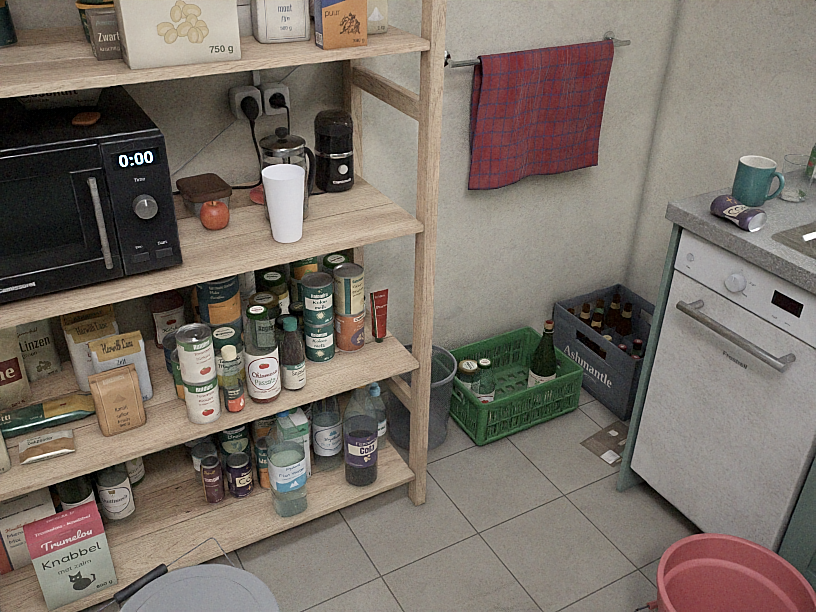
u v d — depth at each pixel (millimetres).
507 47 2154
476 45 2101
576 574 2006
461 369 2516
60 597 1738
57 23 1581
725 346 1787
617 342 2763
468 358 2666
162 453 2209
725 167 2388
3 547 1791
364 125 2043
